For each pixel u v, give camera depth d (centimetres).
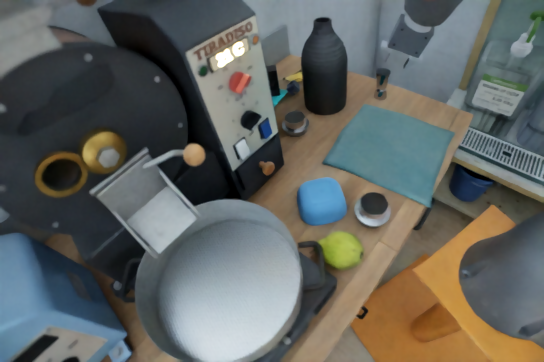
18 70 22.8
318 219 53.9
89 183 33.9
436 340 102.7
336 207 52.9
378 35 152.8
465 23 116.1
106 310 44.9
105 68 29.0
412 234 136.4
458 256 61.9
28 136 25.9
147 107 35.7
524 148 101.4
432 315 86.4
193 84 36.7
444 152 61.4
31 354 30.6
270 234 50.0
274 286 43.8
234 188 56.9
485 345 49.1
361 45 144.4
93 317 38.7
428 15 47.4
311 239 53.6
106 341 40.9
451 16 118.3
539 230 41.7
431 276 60.3
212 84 38.7
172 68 37.8
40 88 24.8
